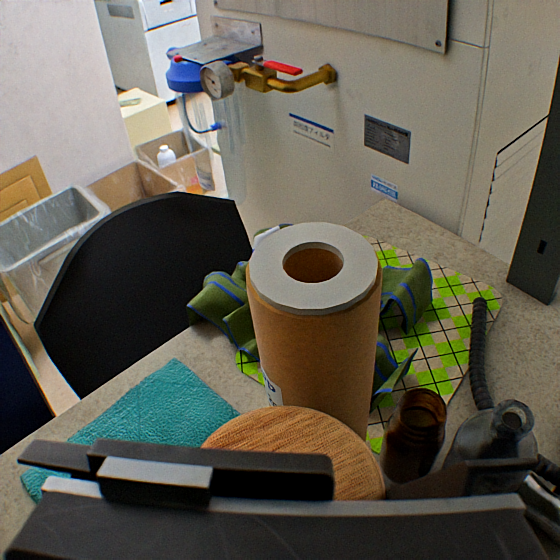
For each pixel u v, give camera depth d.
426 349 0.473
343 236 0.227
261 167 0.919
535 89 0.597
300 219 0.910
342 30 0.585
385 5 0.504
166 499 0.087
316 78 0.627
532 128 0.657
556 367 0.442
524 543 0.074
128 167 2.116
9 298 1.923
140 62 3.007
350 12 0.548
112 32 3.098
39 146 1.816
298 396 0.239
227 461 0.094
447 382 0.443
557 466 0.332
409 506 0.088
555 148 0.401
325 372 0.221
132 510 0.083
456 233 0.628
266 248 0.225
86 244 0.681
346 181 0.750
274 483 0.093
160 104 2.386
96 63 1.804
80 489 0.088
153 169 2.183
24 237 1.630
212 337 0.513
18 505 0.379
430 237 0.603
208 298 0.497
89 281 0.686
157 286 0.770
